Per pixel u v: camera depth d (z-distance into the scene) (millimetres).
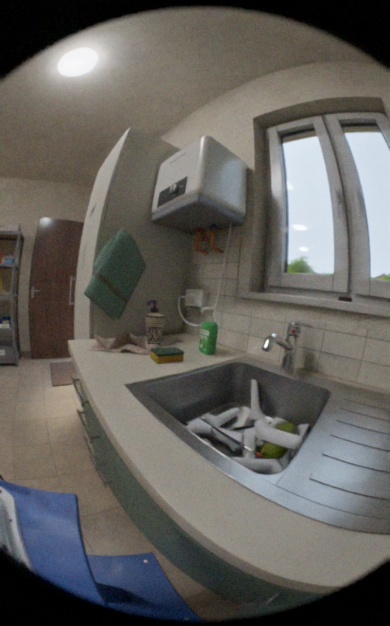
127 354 611
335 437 235
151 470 183
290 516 109
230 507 134
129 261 743
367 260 507
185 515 121
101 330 776
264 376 586
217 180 621
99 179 914
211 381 574
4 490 70
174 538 209
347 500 102
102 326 778
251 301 779
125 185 728
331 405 347
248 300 789
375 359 424
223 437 425
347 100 290
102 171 896
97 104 787
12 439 709
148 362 568
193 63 480
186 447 237
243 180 726
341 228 568
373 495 87
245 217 787
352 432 237
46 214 2053
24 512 63
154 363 566
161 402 450
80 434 1103
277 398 545
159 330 756
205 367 572
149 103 922
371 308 433
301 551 56
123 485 390
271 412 554
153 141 750
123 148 661
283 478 170
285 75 430
